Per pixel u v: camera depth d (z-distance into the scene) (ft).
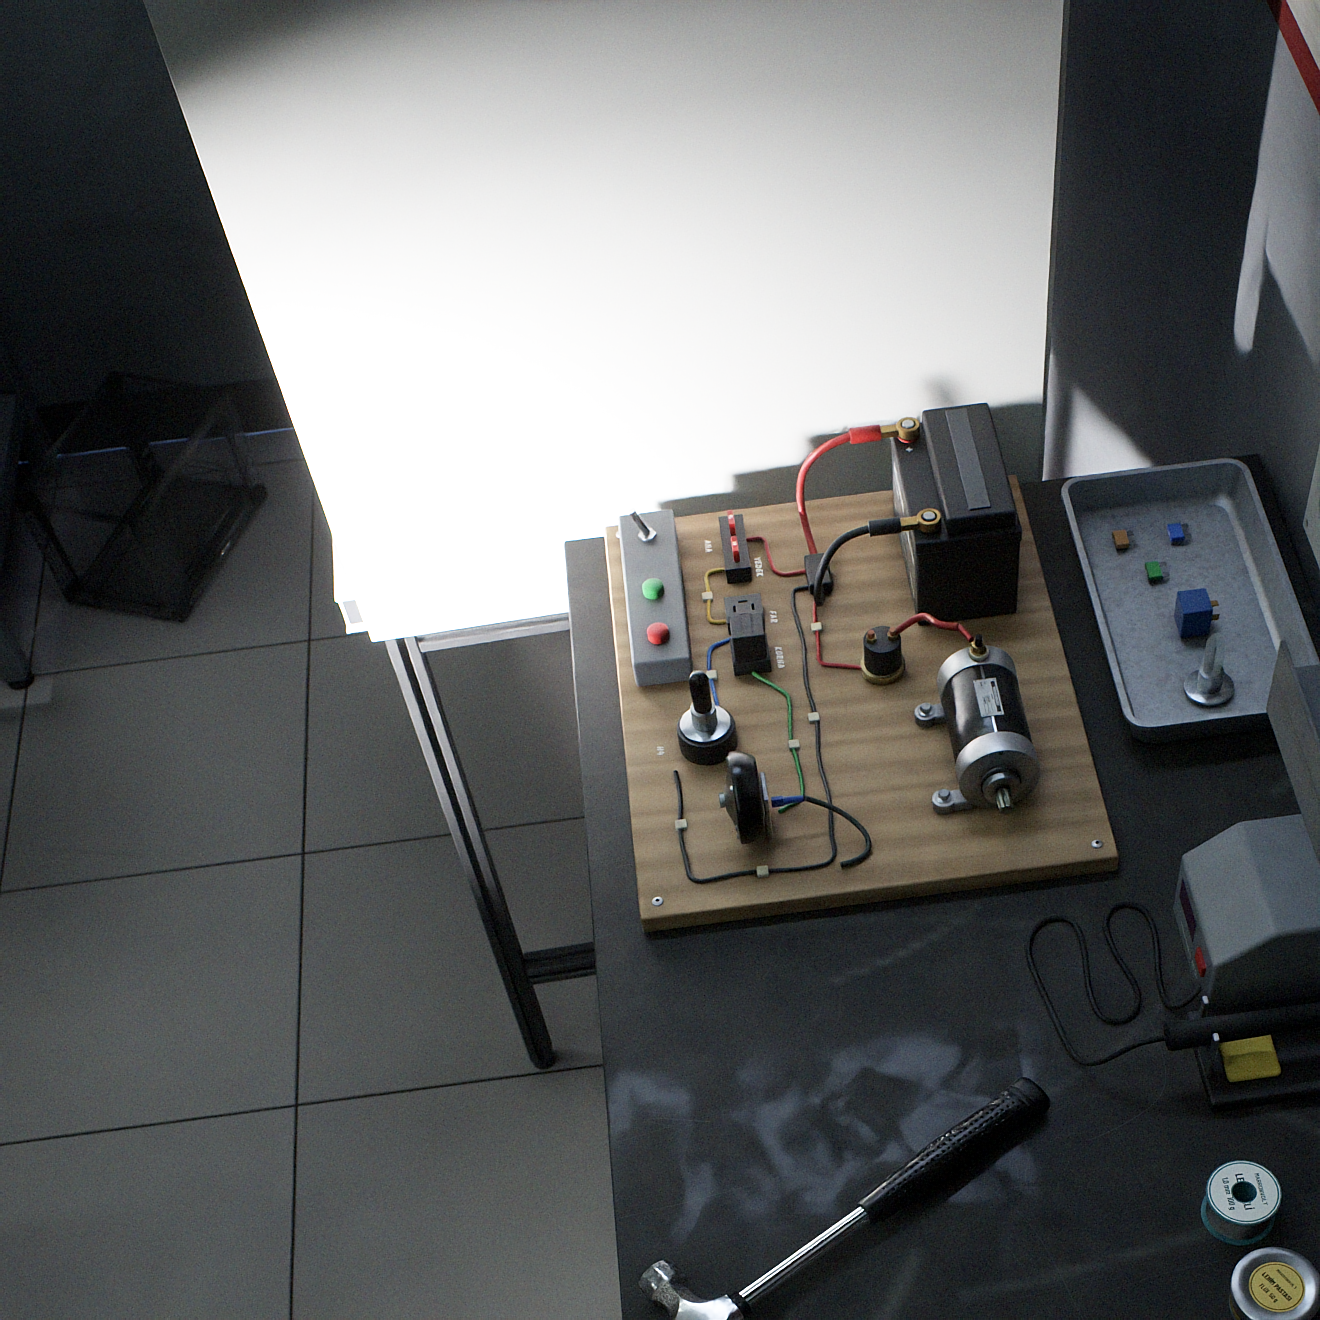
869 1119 4.385
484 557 5.649
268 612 9.657
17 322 9.668
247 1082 8.141
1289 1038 4.399
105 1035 8.307
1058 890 4.709
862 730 4.942
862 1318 4.119
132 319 9.736
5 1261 7.733
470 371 5.107
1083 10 7.023
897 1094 4.417
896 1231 4.228
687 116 4.609
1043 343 5.335
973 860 4.696
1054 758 4.859
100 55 8.606
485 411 5.221
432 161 4.599
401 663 6.016
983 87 4.671
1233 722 4.883
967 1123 4.273
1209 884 4.409
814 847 4.743
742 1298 4.066
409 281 4.856
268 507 10.079
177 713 9.314
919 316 5.193
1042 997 4.536
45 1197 7.885
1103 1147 4.315
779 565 5.282
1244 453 5.724
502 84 4.470
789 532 5.350
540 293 4.946
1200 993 4.489
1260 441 5.545
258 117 4.441
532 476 5.431
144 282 9.571
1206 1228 4.194
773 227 4.896
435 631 5.886
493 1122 7.972
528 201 4.726
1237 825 4.413
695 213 4.827
